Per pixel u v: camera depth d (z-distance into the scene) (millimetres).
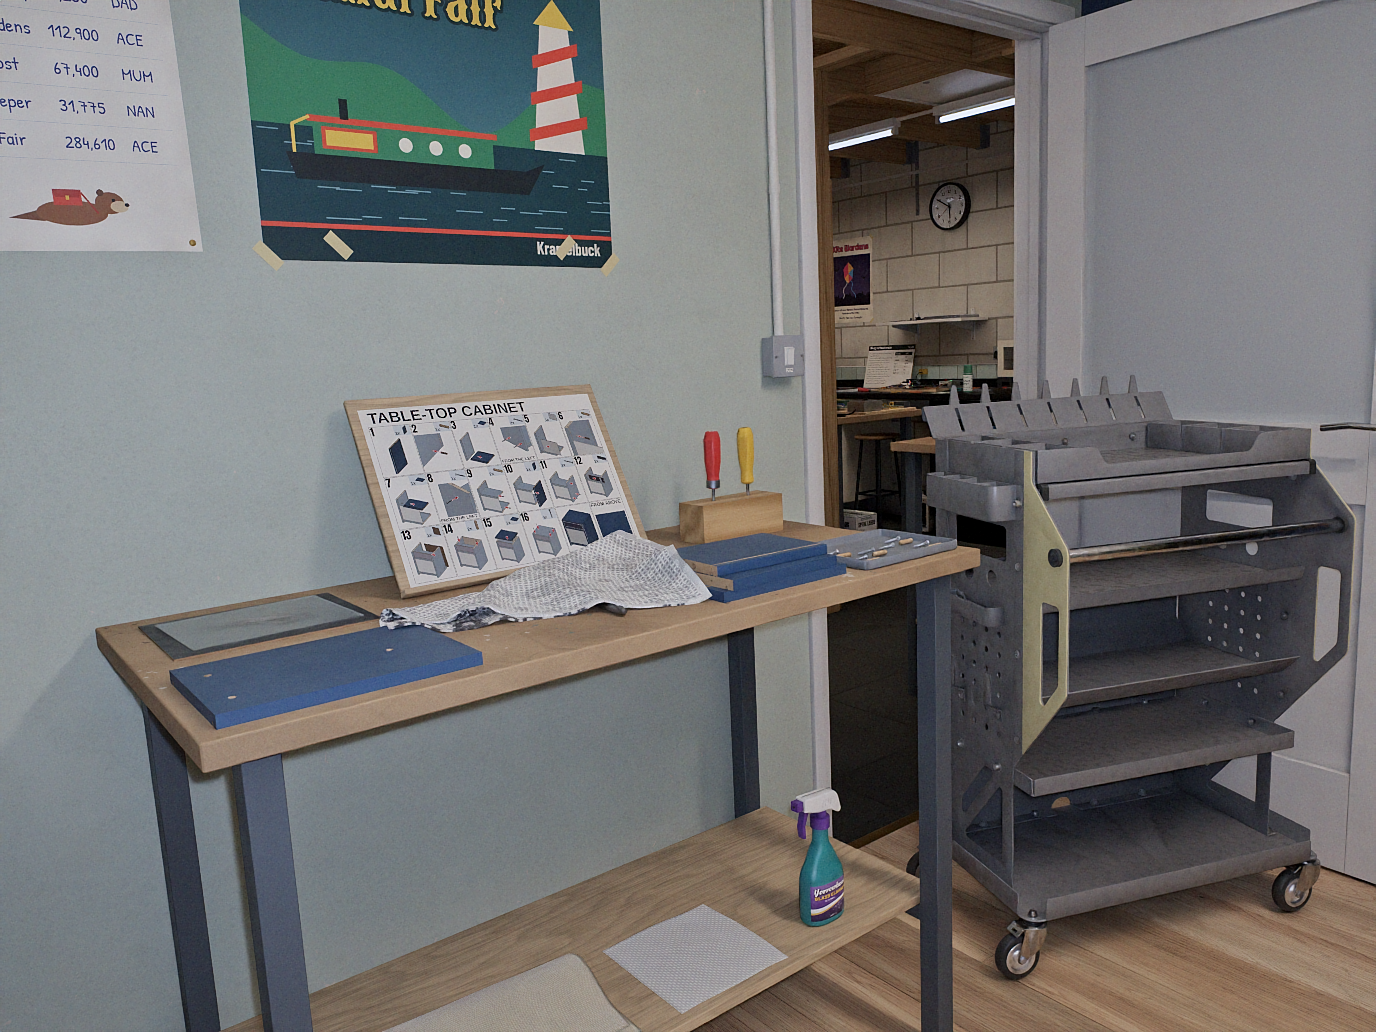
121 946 1489
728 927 1713
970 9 2474
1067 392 2727
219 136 1466
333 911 1682
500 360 1773
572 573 1561
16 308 1337
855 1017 1915
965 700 2199
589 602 1376
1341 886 2281
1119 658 2323
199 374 1480
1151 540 1892
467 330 1730
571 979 1529
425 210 1663
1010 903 2031
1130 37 2466
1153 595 2013
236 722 1007
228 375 1504
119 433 1424
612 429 1929
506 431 1715
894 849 2539
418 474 1595
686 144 1972
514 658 1187
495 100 1720
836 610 4801
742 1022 1915
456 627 1324
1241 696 2303
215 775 1547
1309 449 2069
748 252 2093
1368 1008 1874
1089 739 2256
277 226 1526
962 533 6300
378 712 1065
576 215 1837
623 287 1914
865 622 4599
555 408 1789
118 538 1436
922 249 6903
